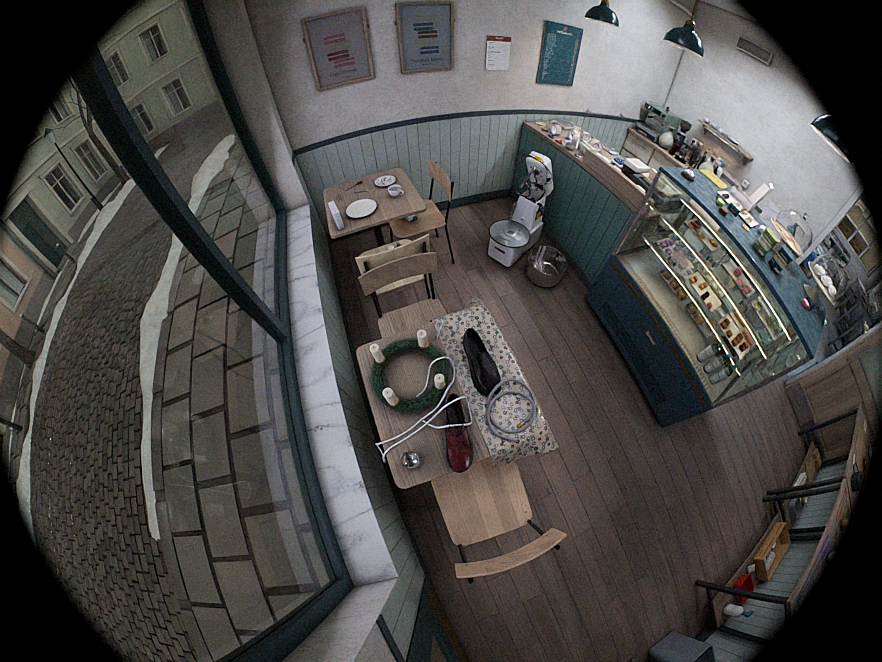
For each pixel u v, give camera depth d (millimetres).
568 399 1783
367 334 2065
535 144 2046
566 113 2022
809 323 546
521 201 2022
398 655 446
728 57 861
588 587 1172
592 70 1611
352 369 1725
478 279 2276
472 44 1331
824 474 838
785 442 1334
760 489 1210
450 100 1724
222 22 577
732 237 776
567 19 1159
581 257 2142
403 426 1028
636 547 1253
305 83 1259
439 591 1244
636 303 1559
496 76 1606
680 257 1116
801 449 1237
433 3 987
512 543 1372
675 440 1567
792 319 567
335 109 1512
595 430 1669
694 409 1247
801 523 750
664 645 756
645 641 859
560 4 1037
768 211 1333
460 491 1149
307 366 1260
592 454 1595
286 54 1029
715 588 803
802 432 1268
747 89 918
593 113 1995
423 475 941
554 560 1294
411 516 1477
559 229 2279
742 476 1316
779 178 1116
